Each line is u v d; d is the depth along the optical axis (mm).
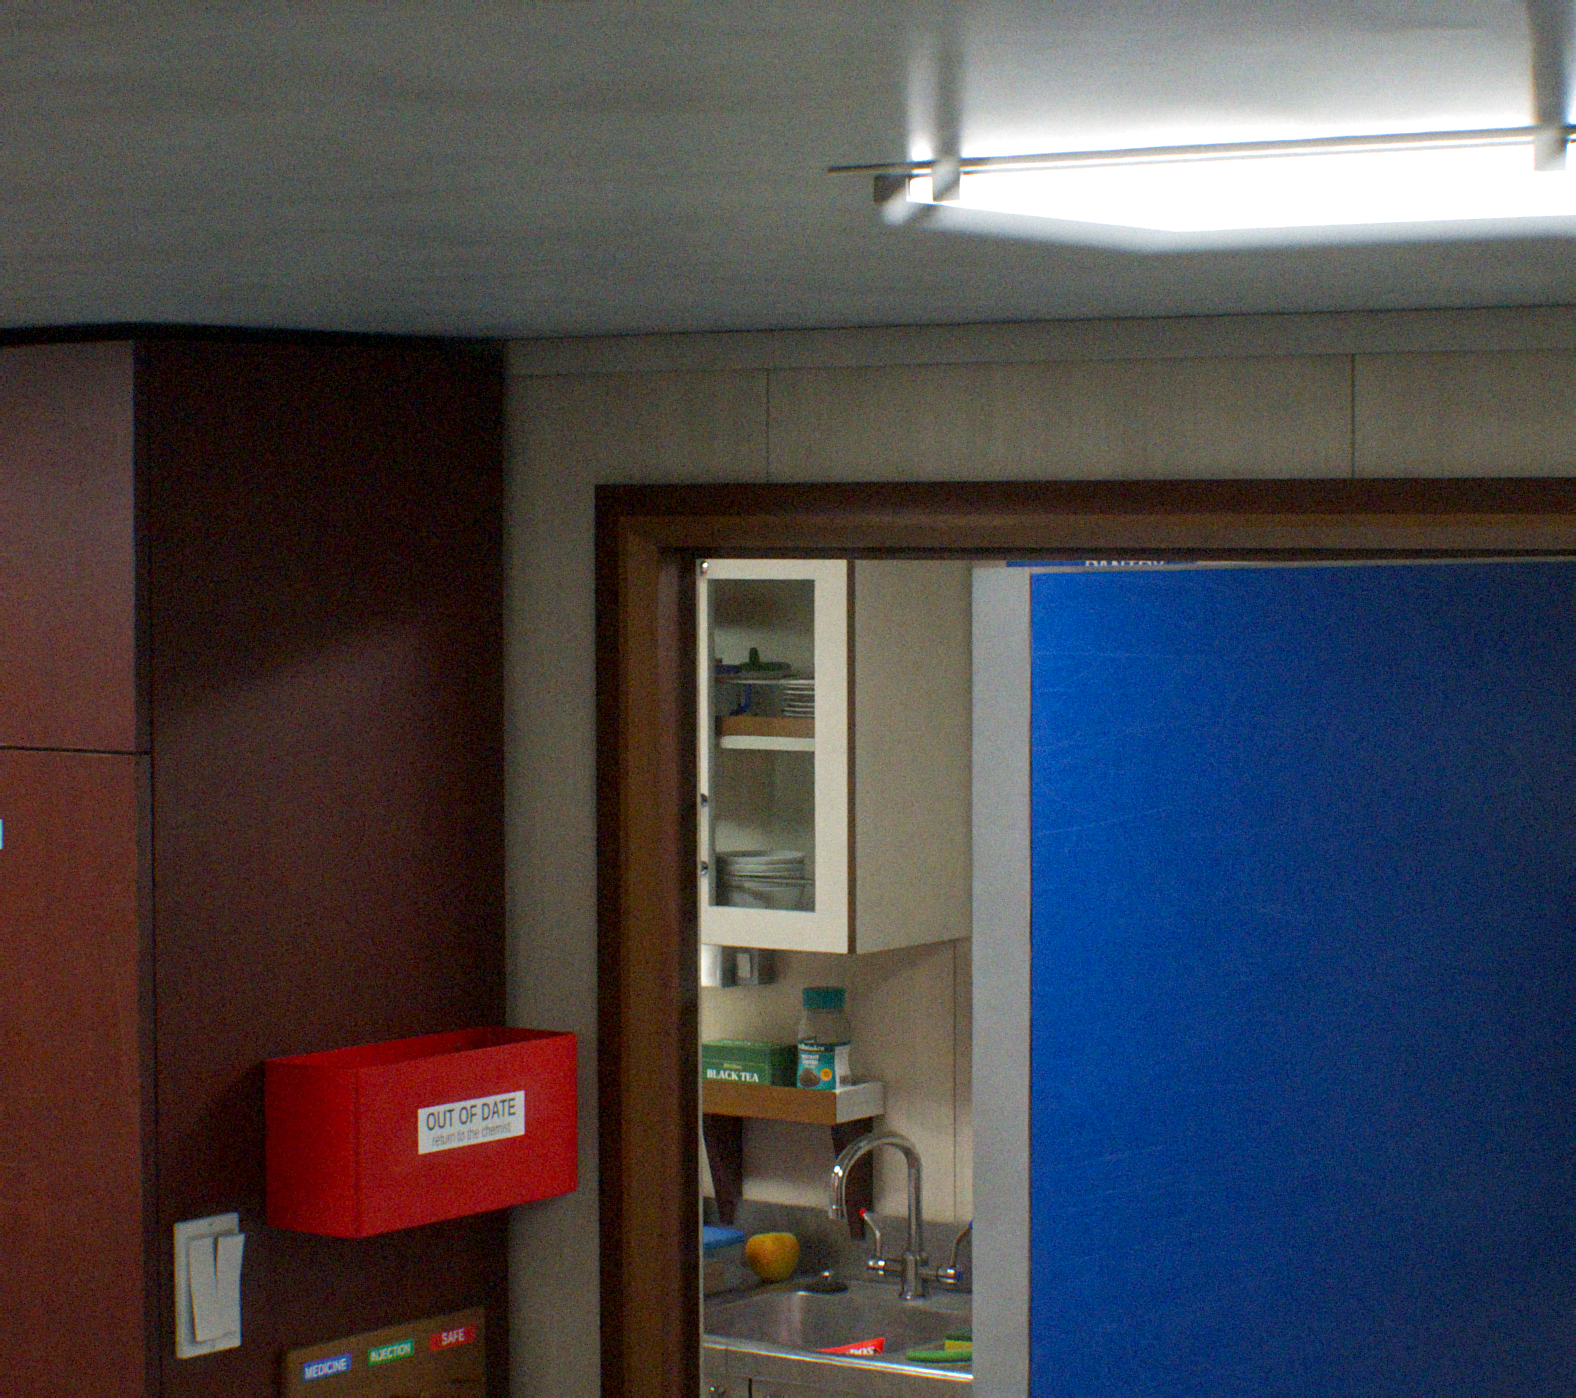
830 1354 5645
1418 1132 2811
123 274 2901
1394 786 2769
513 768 4022
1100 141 1906
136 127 1813
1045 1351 2422
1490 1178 2906
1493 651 2889
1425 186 1951
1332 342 3494
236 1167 3704
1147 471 3608
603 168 2048
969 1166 6139
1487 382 3420
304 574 3763
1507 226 2458
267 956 3732
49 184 2117
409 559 3881
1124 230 2238
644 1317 3949
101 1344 3645
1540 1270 2978
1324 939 2693
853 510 3768
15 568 3670
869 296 3249
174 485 3622
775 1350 5689
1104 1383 2478
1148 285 3098
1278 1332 2655
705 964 6312
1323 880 2690
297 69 1585
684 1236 3981
